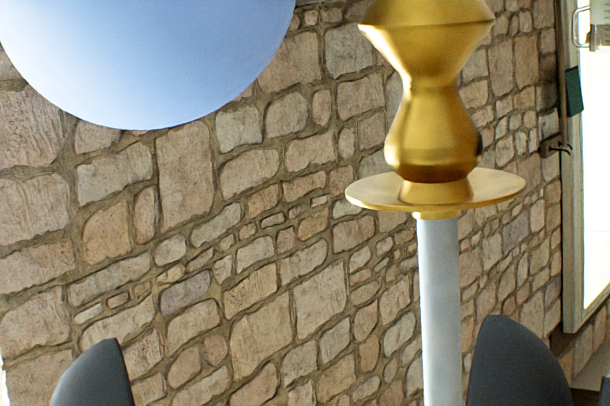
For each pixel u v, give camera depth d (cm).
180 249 239.4
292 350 284.4
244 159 258.9
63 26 131.0
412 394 350.8
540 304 457.6
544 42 444.3
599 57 578.4
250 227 263.9
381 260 324.8
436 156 27.7
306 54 281.4
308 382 293.0
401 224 335.0
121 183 221.9
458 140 27.8
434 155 27.7
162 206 234.6
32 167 199.5
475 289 392.3
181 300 240.8
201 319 248.2
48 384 204.9
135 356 227.6
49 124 202.5
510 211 419.4
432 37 26.7
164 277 235.4
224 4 133.0
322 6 287.3
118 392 13.5
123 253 224.0
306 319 288.8
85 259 213.0
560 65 432.5
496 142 402.4
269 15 140.0
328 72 291.1
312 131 286.4
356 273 312.1
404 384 345.3
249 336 265.9
